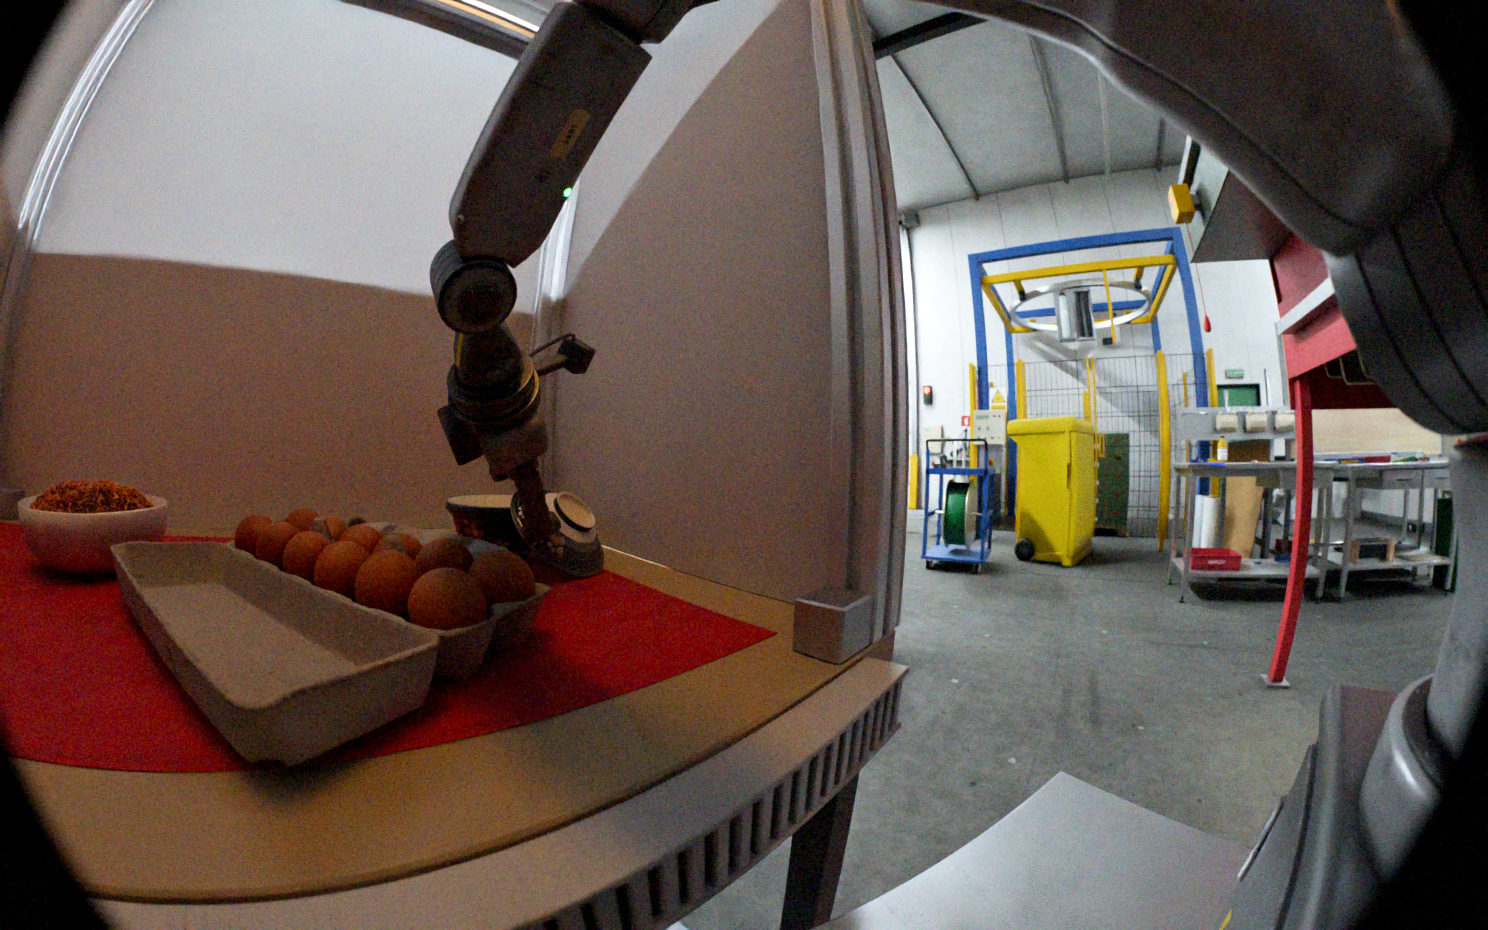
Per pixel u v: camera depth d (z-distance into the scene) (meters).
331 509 0.459
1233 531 2.304
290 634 0.170
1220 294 4.329
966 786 0.933
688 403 0.463
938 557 3.415
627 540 0.529
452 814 0.098
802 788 0.158
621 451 0.545
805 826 0.278
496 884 0.077
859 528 0.291
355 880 0.058
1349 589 1.074
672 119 0.525
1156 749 0.813
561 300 0.694
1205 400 3.012
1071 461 3.236
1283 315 0.900
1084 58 3.435
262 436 0.387
